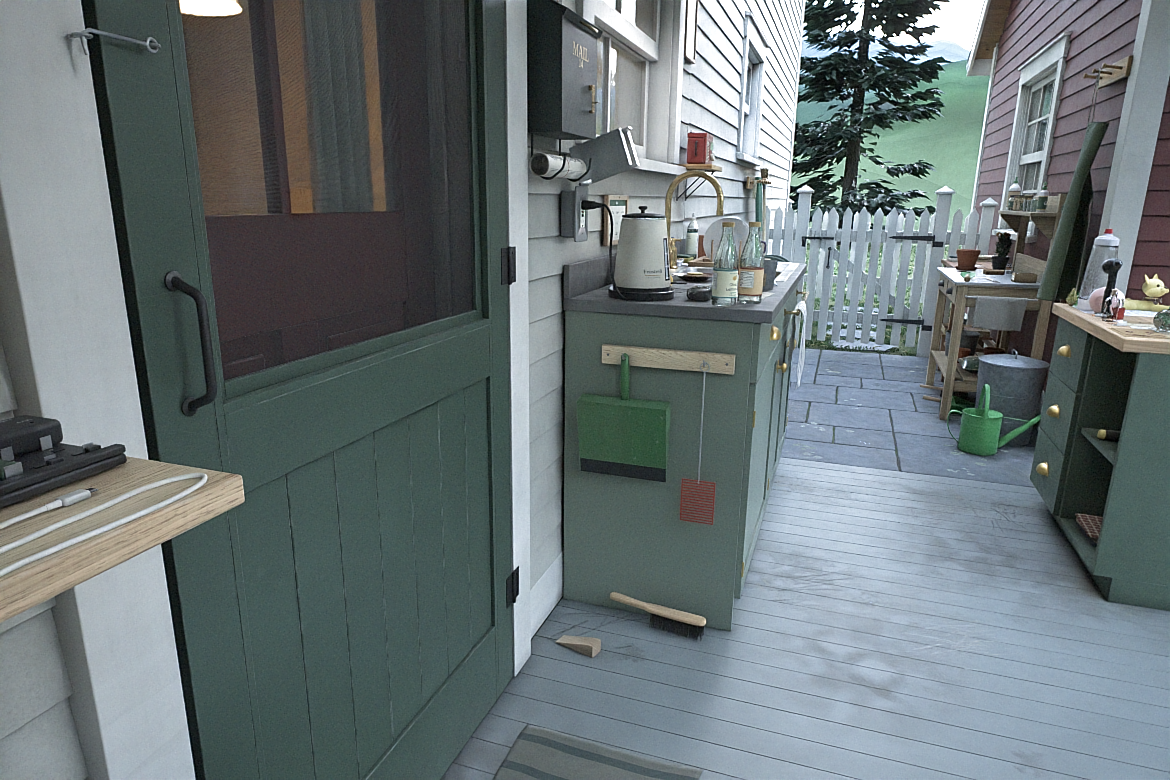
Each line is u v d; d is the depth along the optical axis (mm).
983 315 3857
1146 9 2980
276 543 996
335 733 1166
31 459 572
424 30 1233
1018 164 5281
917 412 4238
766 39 5442
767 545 2583
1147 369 2067
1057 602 2238
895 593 2277
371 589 1222
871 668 1910
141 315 761
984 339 5148
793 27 7321
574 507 2133
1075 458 2542
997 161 5901
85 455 562
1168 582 2178
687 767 1565
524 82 1565
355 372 1111
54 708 755
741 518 1975
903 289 5675
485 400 1555
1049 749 1634
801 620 2124
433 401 1337
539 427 1926
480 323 1481
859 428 3932
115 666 773
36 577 432
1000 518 2829
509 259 1567
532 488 1934
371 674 1247
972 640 2038
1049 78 4680
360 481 1163
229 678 928
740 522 1978
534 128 1629
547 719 1708
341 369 1078
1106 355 2438
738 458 1935
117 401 745
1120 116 3193
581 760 1580
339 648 1154
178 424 818
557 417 2043
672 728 1684
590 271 2121
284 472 986
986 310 3847
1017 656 1968
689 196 3447
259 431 935
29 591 429
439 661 1474
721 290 1858
